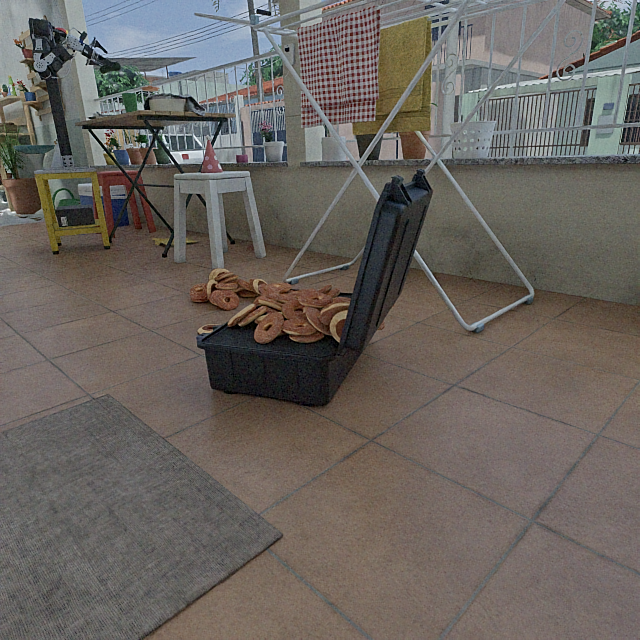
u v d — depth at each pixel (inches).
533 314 59.79
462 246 77.18
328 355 37.45
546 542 25.40
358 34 59.96
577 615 21.41
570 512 27.41
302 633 21.04
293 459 33.05
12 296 76.27
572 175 63.01
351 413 38.61
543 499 28.49
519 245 70.49
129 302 70.83
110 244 120.46
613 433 34.72
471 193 73.73
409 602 22.30
